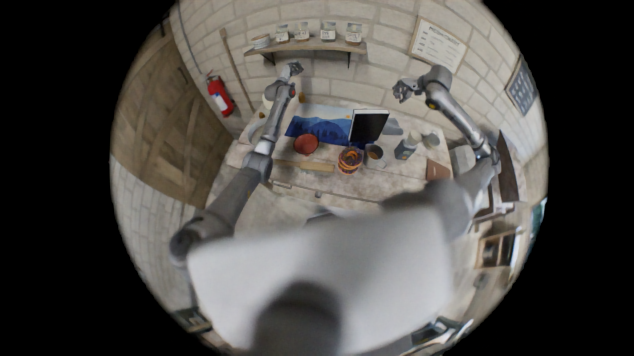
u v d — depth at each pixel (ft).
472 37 0.619
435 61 1.482
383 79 2.295
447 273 0.241
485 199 1.554
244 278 0.255
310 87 2.875
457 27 0.684
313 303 0.174
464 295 1.948
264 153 1.534
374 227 0.341
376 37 1.581
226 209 0.797
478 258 2.736
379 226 0.341
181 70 1.806
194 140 3.538
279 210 4.588
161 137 1.920
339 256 0.307
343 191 2.088
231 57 2.102
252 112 4.009
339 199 4.036
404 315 0.191
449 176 2.140
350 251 0.313
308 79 2.688
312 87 2.867
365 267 0.290
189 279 0.255
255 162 1.404
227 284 0.232
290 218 4.477
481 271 2.316
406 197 0.540
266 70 2.542
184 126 2.904
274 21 1.484
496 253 1.912
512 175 0.951
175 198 2.706
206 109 3.777
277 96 1.664
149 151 1.458
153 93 1.094
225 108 3.221
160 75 1.079
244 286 0.242
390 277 0.270
